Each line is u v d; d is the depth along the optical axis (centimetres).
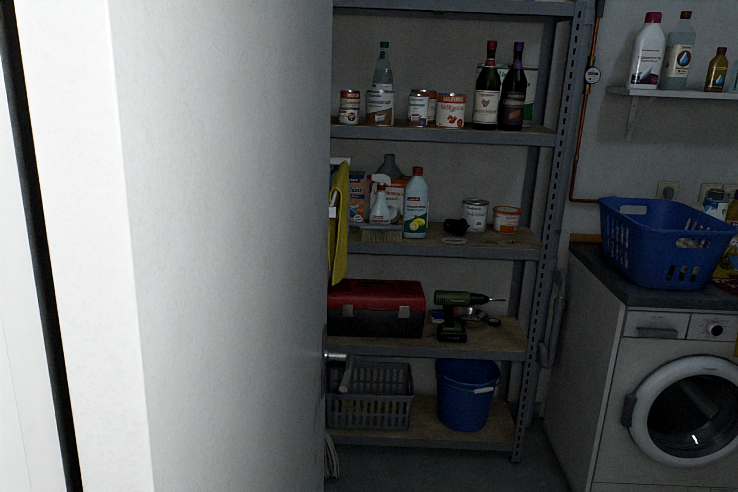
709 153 232.7
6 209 24.4
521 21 217.4
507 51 221.6
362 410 248.4
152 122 28.2
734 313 191.1
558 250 246.4
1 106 23.8
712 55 221.0
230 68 40.9
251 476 54.9
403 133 198.2
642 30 206.2
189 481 36.7
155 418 30.6
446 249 211.2
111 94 24.4
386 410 237.5
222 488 44.7
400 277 251.3
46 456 28.3
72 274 27.1
